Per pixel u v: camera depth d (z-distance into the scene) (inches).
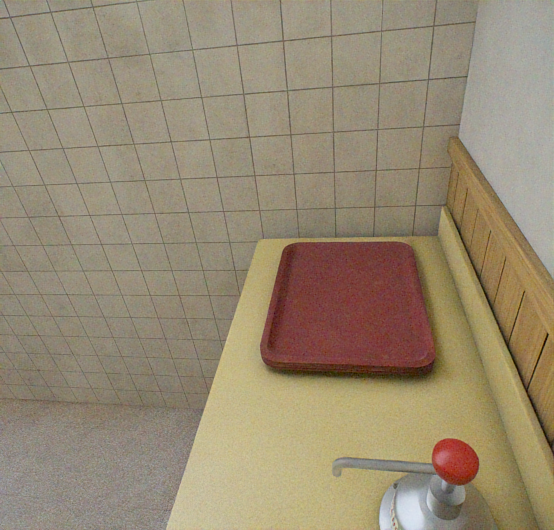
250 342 34.79
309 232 49.01
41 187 50.46
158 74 40.91
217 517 23.64
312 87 39.68
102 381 71.94
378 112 40.18
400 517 20.81
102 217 51.81
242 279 54.53
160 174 47.25
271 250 46.18
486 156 32.44
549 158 22.40
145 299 59.06
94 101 43.37
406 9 35.09
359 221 47.27
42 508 61.22
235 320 37.25
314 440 26.91
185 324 60.91
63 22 39.34
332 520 22.89
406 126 40.58
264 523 23.13
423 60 37.11
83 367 70.35
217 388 31.19
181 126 43.65
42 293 61.22
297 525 22.87
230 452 26.83
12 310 64.33
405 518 20.67
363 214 46.70
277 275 39.59
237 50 38.70
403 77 38.12
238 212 48.74
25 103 44.52
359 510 23.17
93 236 53.75
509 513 22.27
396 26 35.89
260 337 35.15
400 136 41.20
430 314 35.31
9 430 73.20
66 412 75.14
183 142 44.65
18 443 70.82
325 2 35.58
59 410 75.67
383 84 38.68
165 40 39.04
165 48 39.44
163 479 62.95
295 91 40.10
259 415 28.88
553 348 21.47
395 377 30.33
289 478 25.05
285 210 47.75
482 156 33.40
